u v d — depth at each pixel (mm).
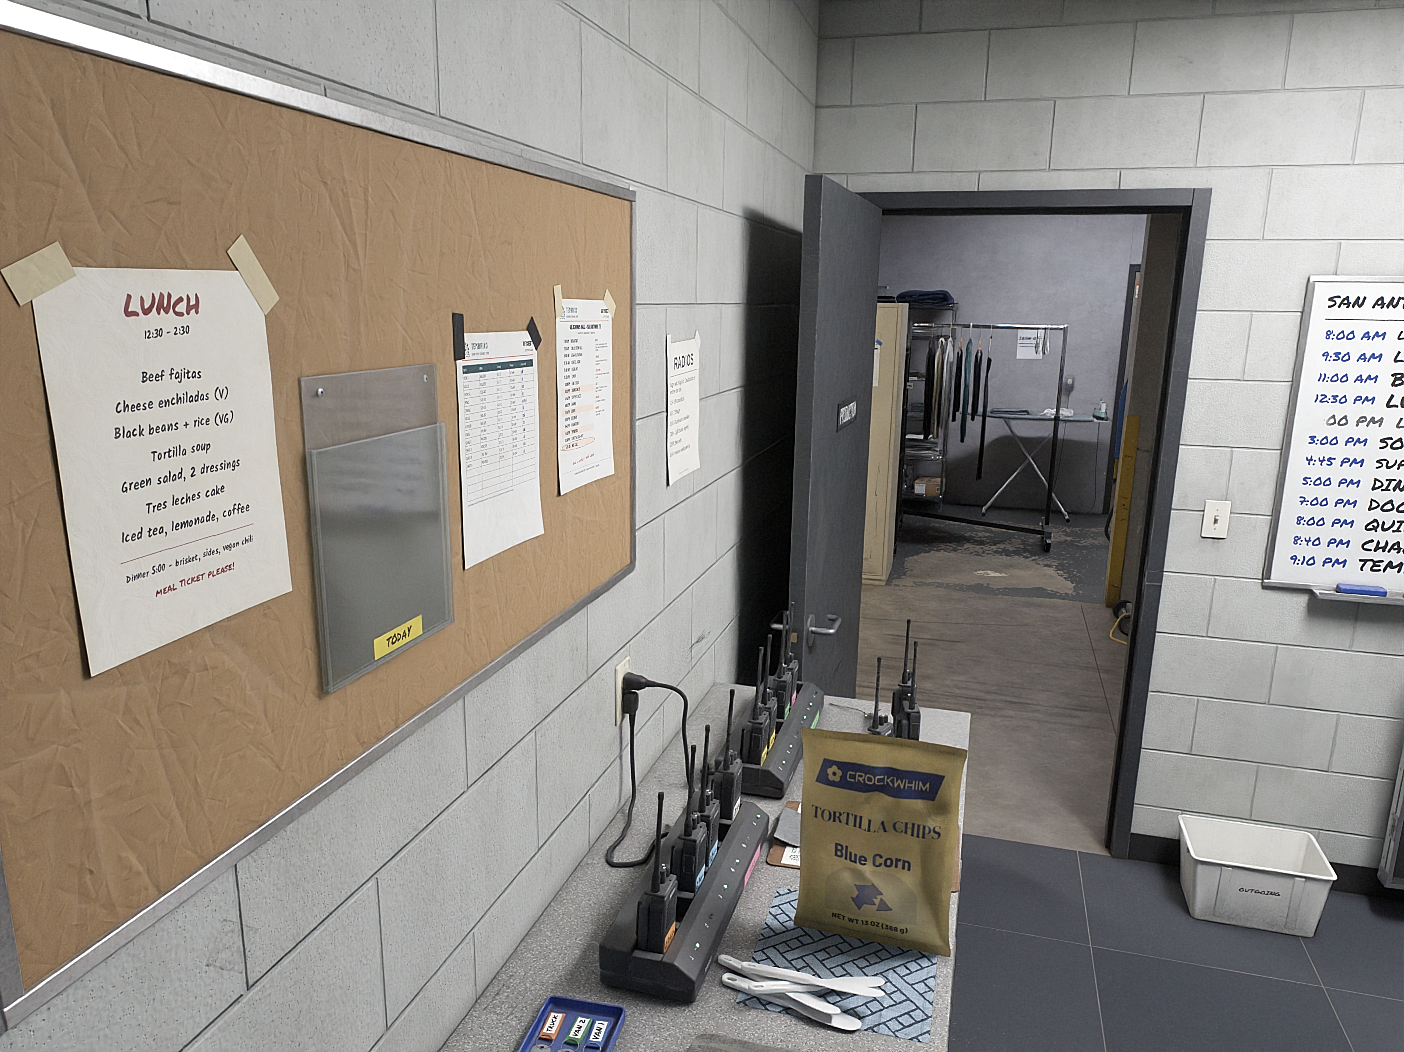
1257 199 2911
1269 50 2824
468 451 1202
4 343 630
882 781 1423
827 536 2772
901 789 1411
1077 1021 2656
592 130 1517
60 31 644
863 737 1440
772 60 2587
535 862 1530
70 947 713
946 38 3045
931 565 7217
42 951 691
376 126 971
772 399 2917
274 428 873
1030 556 7519
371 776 1085
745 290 2506
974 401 7708
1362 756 3161
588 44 1478
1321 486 3013
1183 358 3045
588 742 1706
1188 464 3116
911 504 9370
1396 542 2989
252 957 922
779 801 1923
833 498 2809
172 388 760
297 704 934
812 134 3180
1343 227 2867
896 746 1428
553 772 1569
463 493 1196
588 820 1735
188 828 814
